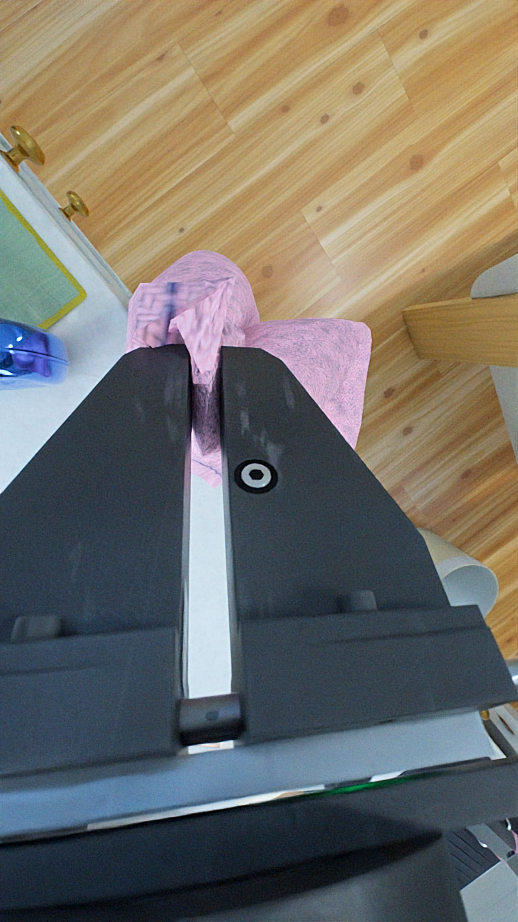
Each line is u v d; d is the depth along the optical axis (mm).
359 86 880
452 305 845
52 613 54
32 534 61
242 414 85
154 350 95
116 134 813
